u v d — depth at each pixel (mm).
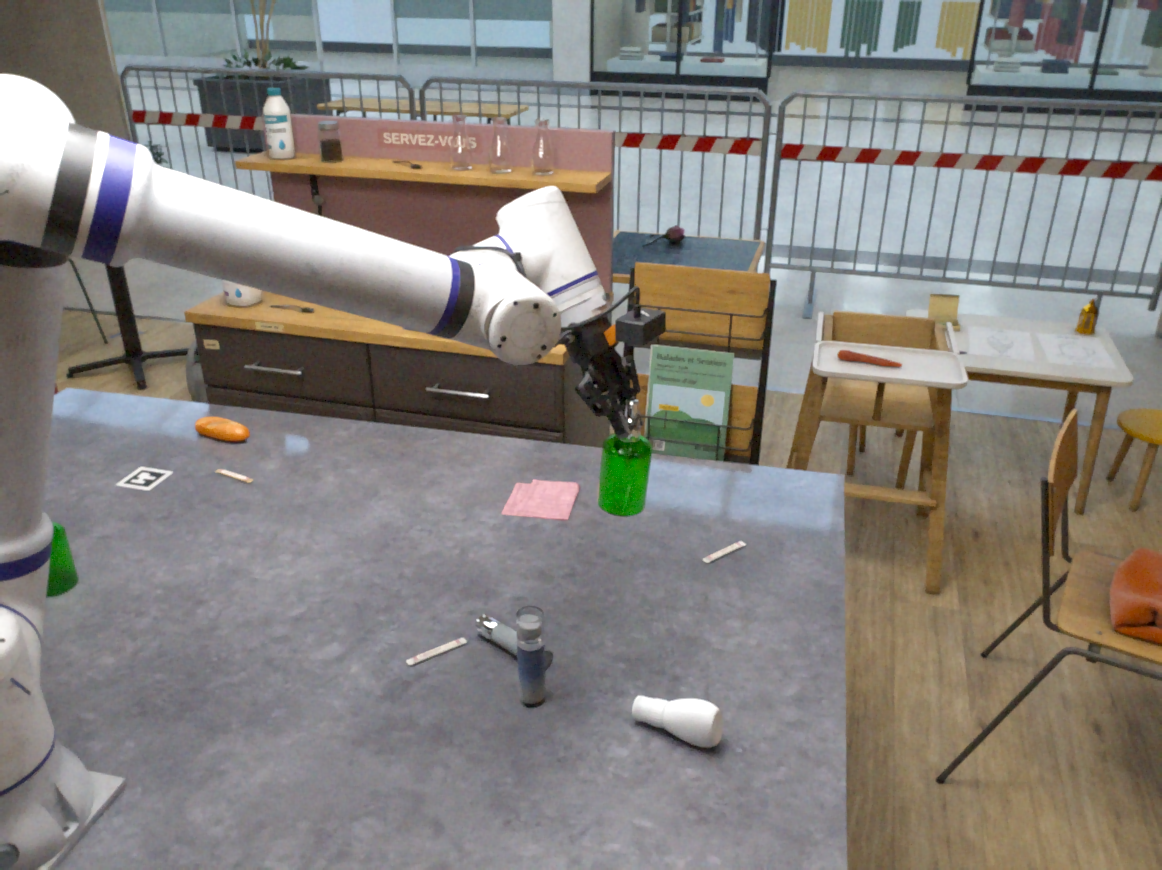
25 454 1149
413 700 1418
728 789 1269
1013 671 2617
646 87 5042
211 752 1325
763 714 1394
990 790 2246
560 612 1607
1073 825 2157
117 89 5926
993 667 2631
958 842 2115
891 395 2977
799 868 1160
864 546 3163
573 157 2463
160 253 997
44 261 1073
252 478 2011
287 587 1668
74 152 921
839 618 1594
